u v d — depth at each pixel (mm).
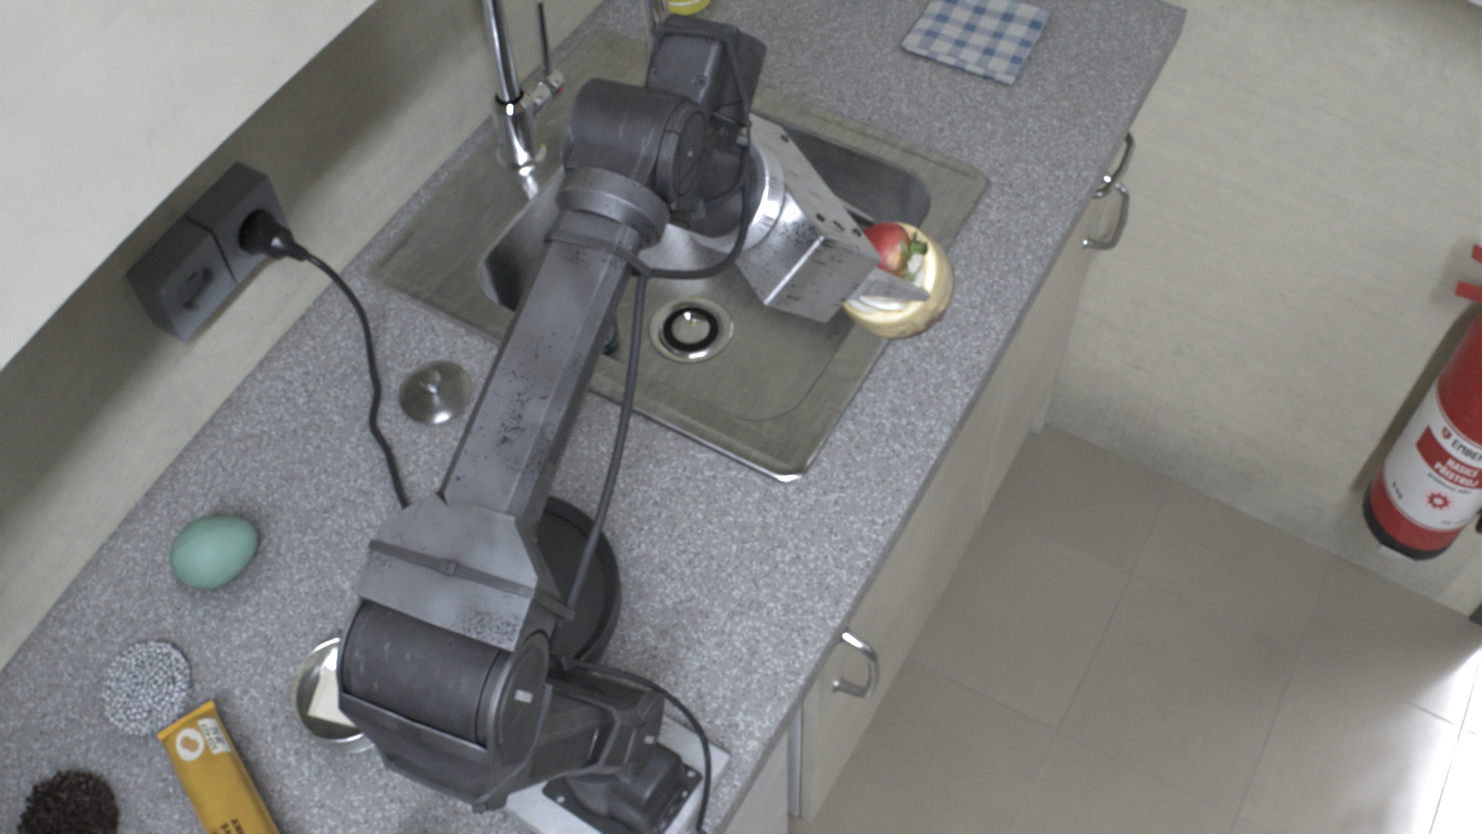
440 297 1239
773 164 749
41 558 1029
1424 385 1711
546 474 595
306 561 1082
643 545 1088
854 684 1400
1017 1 1481
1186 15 1495
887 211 1380
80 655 1030
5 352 561
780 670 1023
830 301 778
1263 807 1844
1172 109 1612
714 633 1042
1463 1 1274
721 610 1054
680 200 658
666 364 1404
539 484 590
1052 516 2137
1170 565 2080
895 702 1961
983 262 1255
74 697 1008
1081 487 2167
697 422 1153
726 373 1396
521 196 1312
